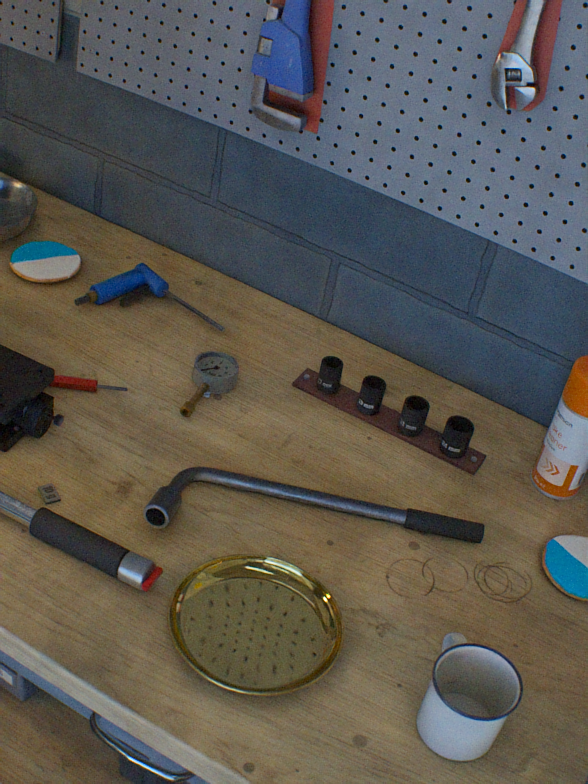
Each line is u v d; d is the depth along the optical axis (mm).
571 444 1289
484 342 1440
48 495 1202
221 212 1550
